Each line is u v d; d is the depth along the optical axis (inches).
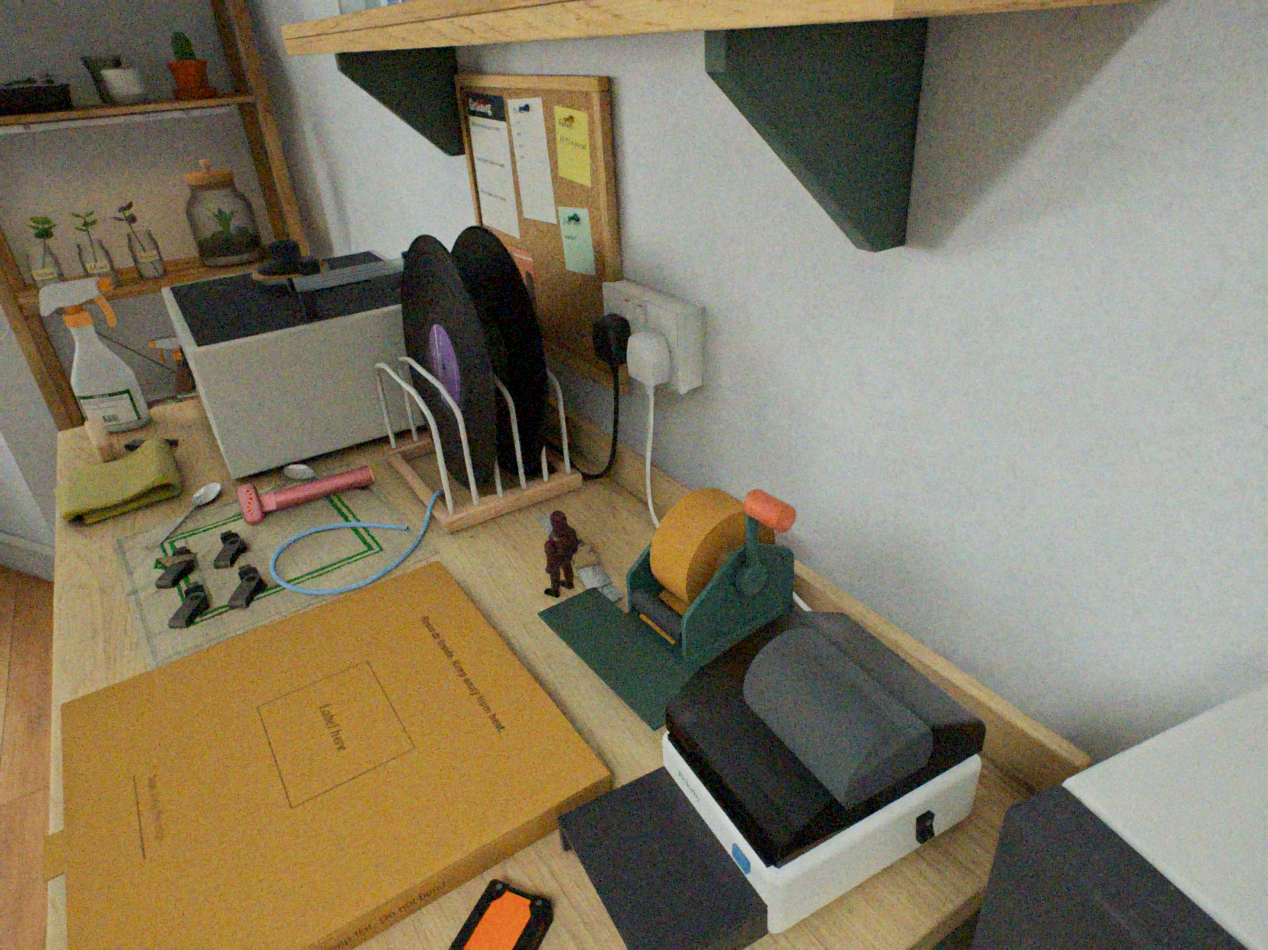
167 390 93.36
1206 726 10.86
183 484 40.96
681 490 33.69
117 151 82.23
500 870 20.91
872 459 25.76
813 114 18.57
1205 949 8.33
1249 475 16.58
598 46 31.60
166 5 79.86
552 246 39.58
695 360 31.78
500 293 35.31
